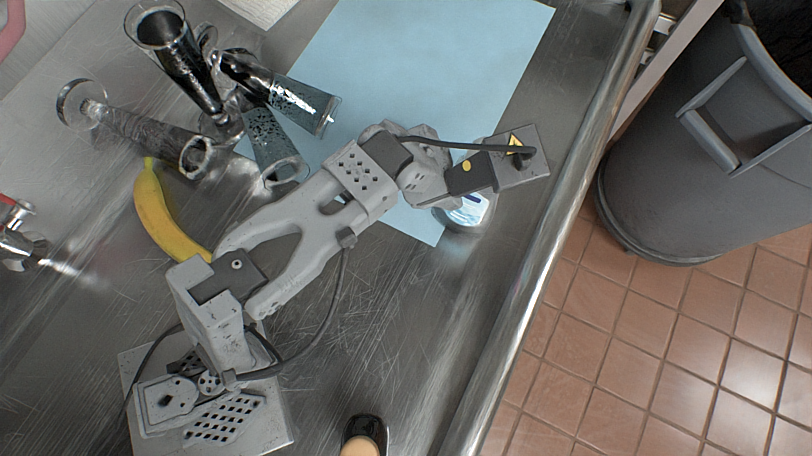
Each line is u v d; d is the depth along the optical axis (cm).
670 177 106.4
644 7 64.7
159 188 57.5
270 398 49.4
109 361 52.4
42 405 50.8
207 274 29.3
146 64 66.0
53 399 51.0
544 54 66.8
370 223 33.6
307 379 51.8
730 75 79.2
